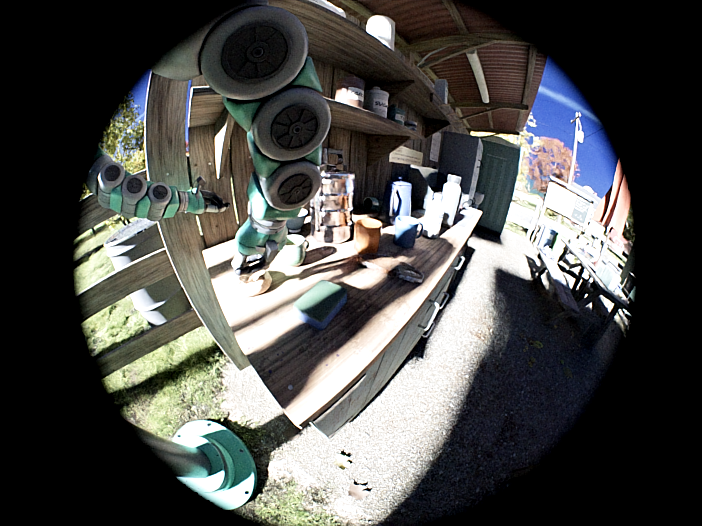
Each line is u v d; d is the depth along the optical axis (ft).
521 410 2.025
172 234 1.335
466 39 1.655
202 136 1.184
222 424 1.860
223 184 1.617
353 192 1.770
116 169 0.430
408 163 4.324
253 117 0.347
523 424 1.720
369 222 1.868
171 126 0.865
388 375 2.496
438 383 3.055
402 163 4.139
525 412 1.942
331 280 1.413
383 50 1.247
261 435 1.926
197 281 1.739
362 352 0.896
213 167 1.442
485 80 3.494
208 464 0.910
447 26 1.546
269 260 0.898
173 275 3.267
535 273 7.130
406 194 2.422
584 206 6.754
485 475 1.102
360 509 0.967
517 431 1.645
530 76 1.954
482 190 11.059
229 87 0.222
